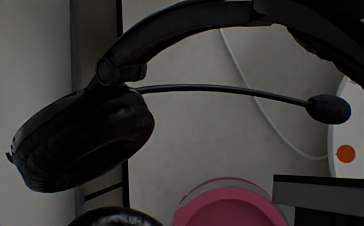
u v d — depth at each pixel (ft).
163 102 1.489
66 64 1.838
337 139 1.250
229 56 1.480
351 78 0.282
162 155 1.473
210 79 1.479
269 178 1.431
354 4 0.310
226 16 0.330
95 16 3.197
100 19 3.331
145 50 0.436
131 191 1.473
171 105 1.485
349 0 0.305
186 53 1.495
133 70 0.462
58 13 1.779
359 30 0.267
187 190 1.455
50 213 1.581
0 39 1.288
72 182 0.554
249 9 0.315
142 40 0.403
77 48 1.938
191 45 1.496
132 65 0.456
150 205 1.463
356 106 1.252
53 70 1.689
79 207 1.845
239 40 1.481
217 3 0.334
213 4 0.337
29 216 1.411
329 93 1.436
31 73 1.488
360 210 0.221
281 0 0.295
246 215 1.240
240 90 0.707
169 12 0.372
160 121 1.484
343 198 0.233
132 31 0.411
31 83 1.484
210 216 1.249
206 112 1.471
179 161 1.466
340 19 0.273
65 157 0.454
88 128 0.452
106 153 0.583
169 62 1.499
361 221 0.234
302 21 0.286
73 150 0.452
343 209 0.231
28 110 1.448
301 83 1.448
